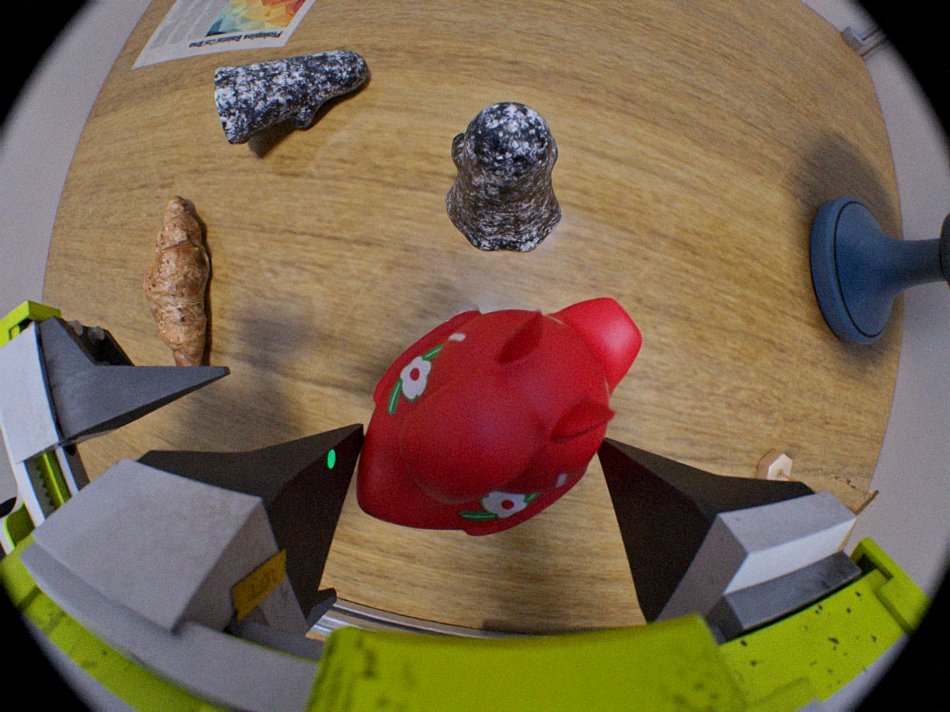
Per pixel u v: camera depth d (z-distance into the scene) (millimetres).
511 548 266
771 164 237
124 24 209
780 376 251
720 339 250
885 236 175
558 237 248
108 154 247
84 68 190
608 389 74
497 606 270
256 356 259
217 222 252
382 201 249
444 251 251
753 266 245
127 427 268
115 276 257
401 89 241
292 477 61
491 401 56
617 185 244
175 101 243
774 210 240
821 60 218
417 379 107
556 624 271
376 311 255
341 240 251
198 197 250
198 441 266
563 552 265
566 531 264
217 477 55
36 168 191
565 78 238
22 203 187
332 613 250
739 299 247
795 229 241
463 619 272
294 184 249
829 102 224
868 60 200
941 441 158
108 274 257
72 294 260
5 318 52
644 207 245
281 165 248
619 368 78
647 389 254
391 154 246
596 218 246
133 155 248
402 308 254
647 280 249
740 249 244
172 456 57
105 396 69
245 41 237
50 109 171
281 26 236
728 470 258
